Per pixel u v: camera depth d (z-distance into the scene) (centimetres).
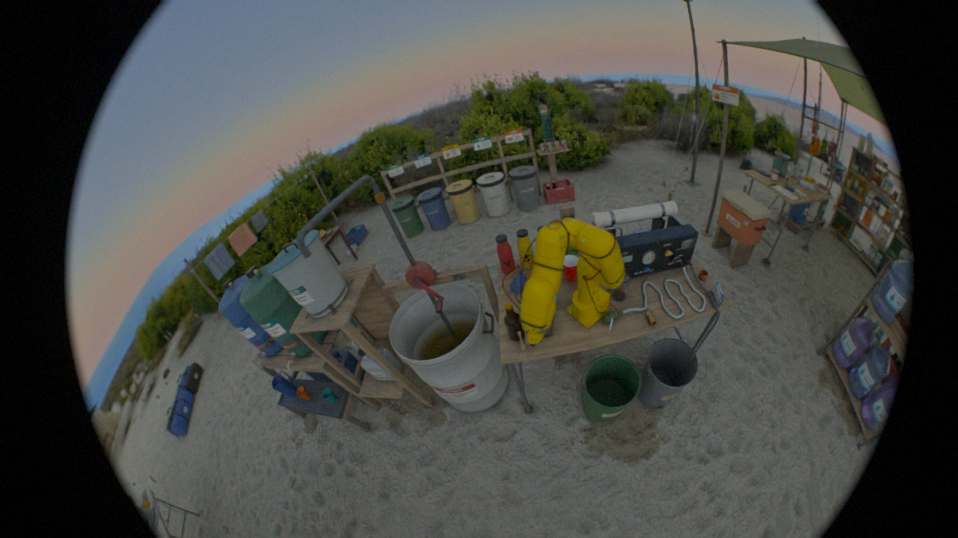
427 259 297.2
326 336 136.2
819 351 66.0
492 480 108.4
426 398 147.4
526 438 124.4
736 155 352.1
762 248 161.6
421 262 109.5
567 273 105.3
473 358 110.4
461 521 90.9
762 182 125.4
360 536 81.8
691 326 142.1
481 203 382.7
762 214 118.3
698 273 89.4
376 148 471.9
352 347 214.0
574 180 373.0
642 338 150.9
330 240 296.9
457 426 139.5
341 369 124.2
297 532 75.0
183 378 192.9
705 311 75.0
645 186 311.1
